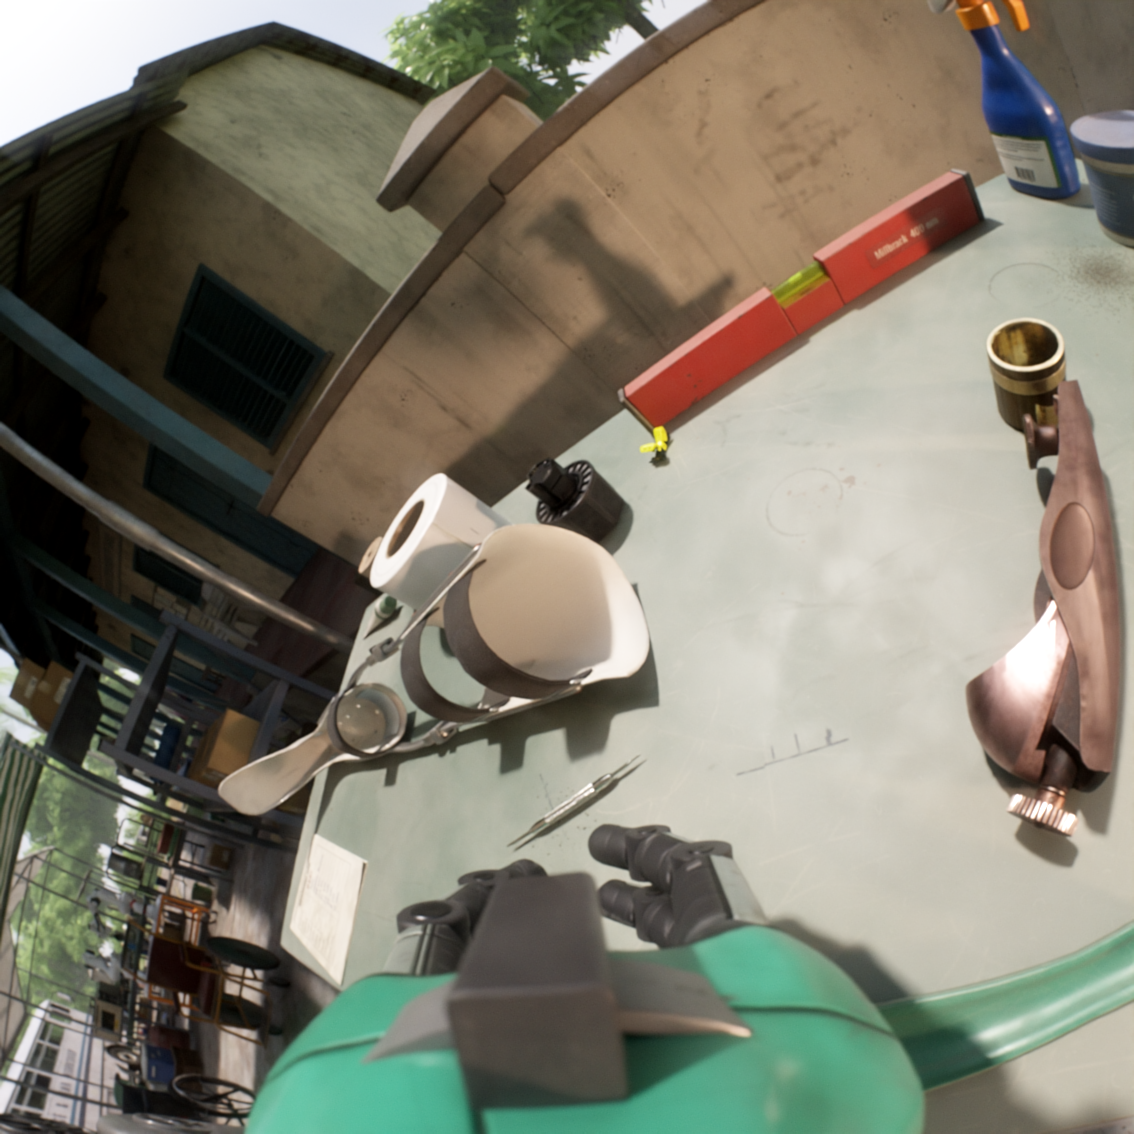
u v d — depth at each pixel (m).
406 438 1.248
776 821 0.199
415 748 0.450
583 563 0.362
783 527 0.288
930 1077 0.076
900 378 0.267
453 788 0.393
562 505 0.410
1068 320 0.175
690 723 0.266
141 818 8.022
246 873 2.971
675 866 0.109
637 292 0.918
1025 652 0.121
